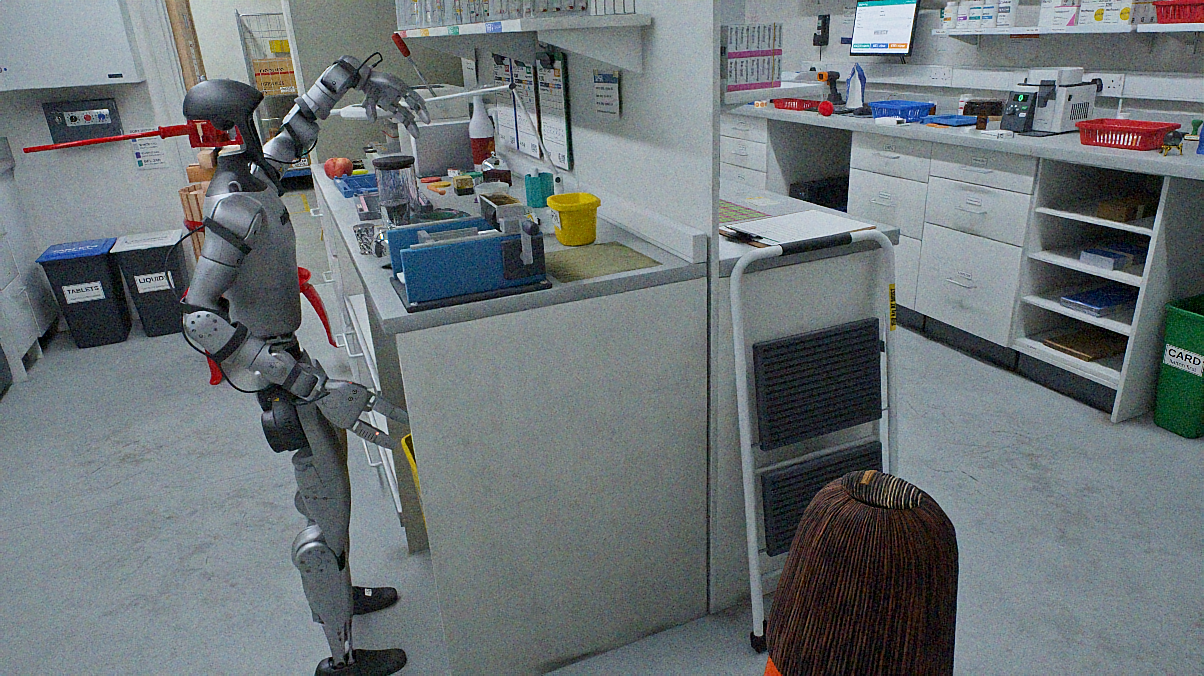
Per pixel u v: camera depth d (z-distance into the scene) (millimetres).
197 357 3687
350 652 1756
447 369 1428
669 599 1852
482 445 1510
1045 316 3068
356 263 1698
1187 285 2610
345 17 2988
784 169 4383
